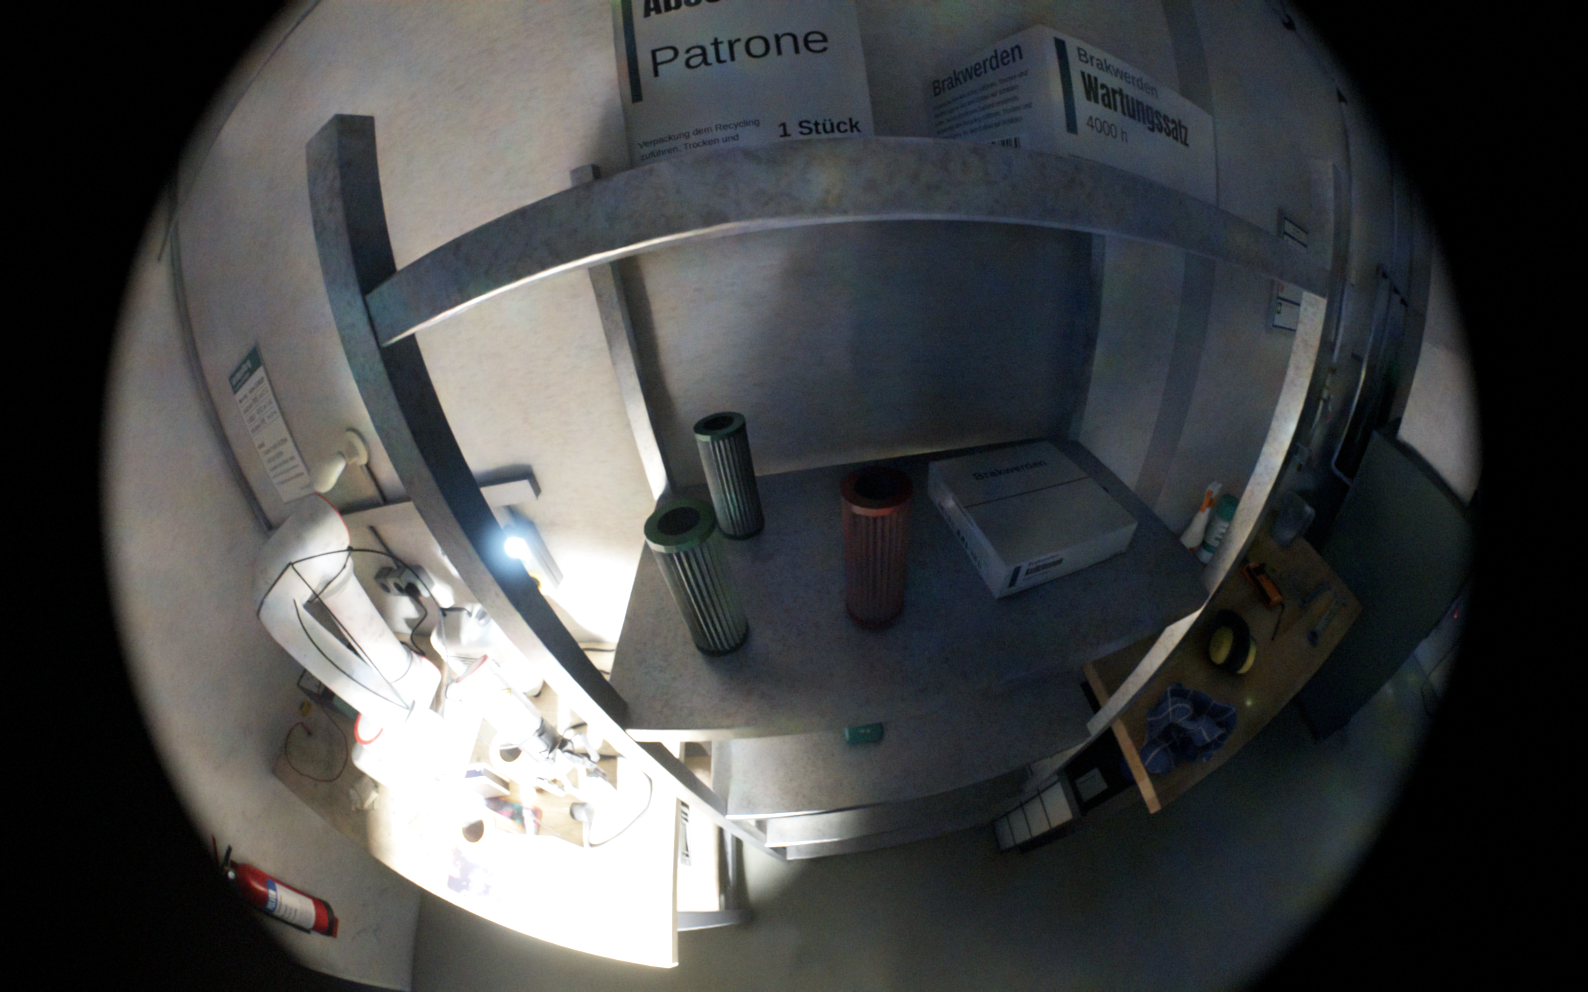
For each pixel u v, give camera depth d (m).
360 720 0.442
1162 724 0.487
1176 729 0.478
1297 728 0.675
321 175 0.071
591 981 0.570
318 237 0.087
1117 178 0.112
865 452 0.667
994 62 0.181
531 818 0.515
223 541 0.429
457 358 0.516
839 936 0.781
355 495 0.626
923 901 0.845
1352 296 0.411
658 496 0.625
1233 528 0.284
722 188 0.119
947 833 0.983
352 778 0.459
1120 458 0.716
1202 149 0.166
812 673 0.358
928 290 0.531
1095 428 0.671
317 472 0.440
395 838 0.381
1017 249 0.496
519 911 0.302
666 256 0.485
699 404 0.603
